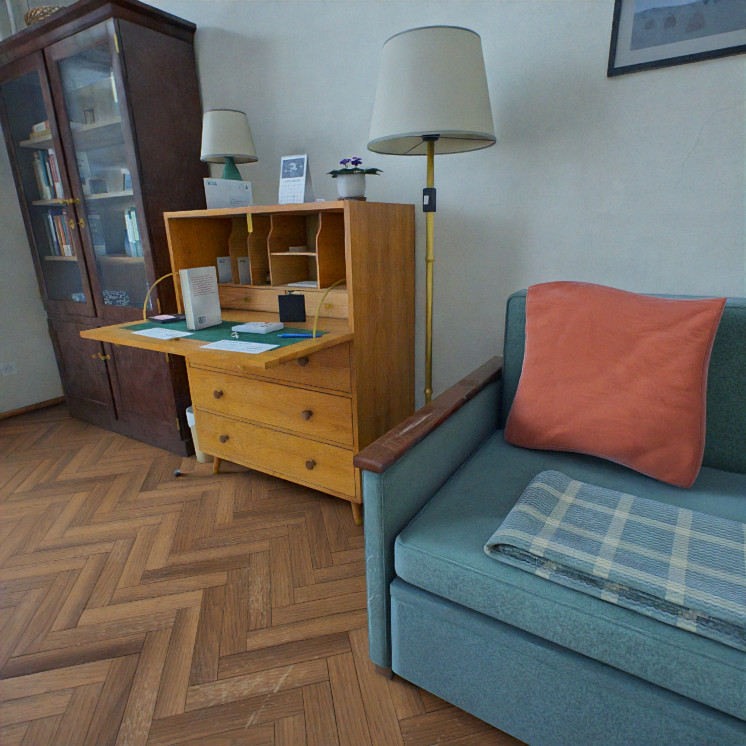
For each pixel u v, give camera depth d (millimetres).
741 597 753
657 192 1341
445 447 1219
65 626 1338
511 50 1440
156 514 1865
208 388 1969
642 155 1336
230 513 1858
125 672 1193
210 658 1226
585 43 1338
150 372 2291
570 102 1394
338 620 1334
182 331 1569
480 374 1480
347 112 1783
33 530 1783
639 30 1256
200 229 1955
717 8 1166
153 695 1131
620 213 1402
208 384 1961
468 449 1381
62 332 2658
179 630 1315
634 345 1164
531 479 1173
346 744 1012
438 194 1680
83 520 1838
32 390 3022
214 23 1999
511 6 1409
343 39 1715
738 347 1165
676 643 734
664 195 1334
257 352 1268
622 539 912
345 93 1766
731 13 1155
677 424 1097
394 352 1736
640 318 1167
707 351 1092
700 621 732
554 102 1416
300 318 1685
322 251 1735
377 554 1023
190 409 2273
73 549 1668
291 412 1741
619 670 816
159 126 1983
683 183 1304
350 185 1560
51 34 1980
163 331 1578
